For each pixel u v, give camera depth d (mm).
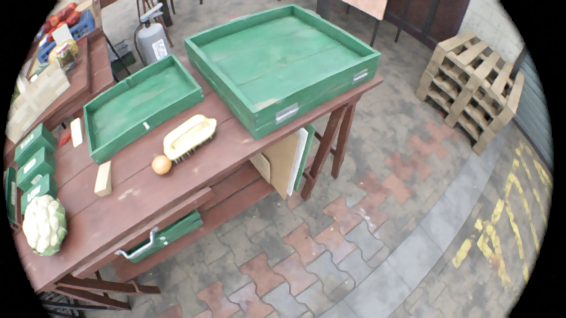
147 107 735
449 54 1443
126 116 718
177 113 721
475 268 1168
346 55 798
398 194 1464
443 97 1763
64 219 481
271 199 1450
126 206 567
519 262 1127
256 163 1198
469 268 1175
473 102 1985
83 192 581
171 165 633
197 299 1139
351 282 1198
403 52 2330
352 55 800
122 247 545
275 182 1155
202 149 659
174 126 702
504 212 1359
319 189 1485
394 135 1707
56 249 442
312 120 731
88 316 989
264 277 1217
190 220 1022
